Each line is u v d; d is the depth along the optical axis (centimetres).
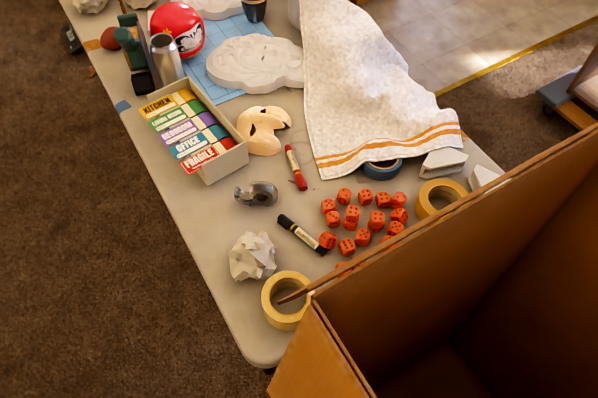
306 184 113.2
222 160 109.5
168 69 120.7
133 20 132.4
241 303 96.9
